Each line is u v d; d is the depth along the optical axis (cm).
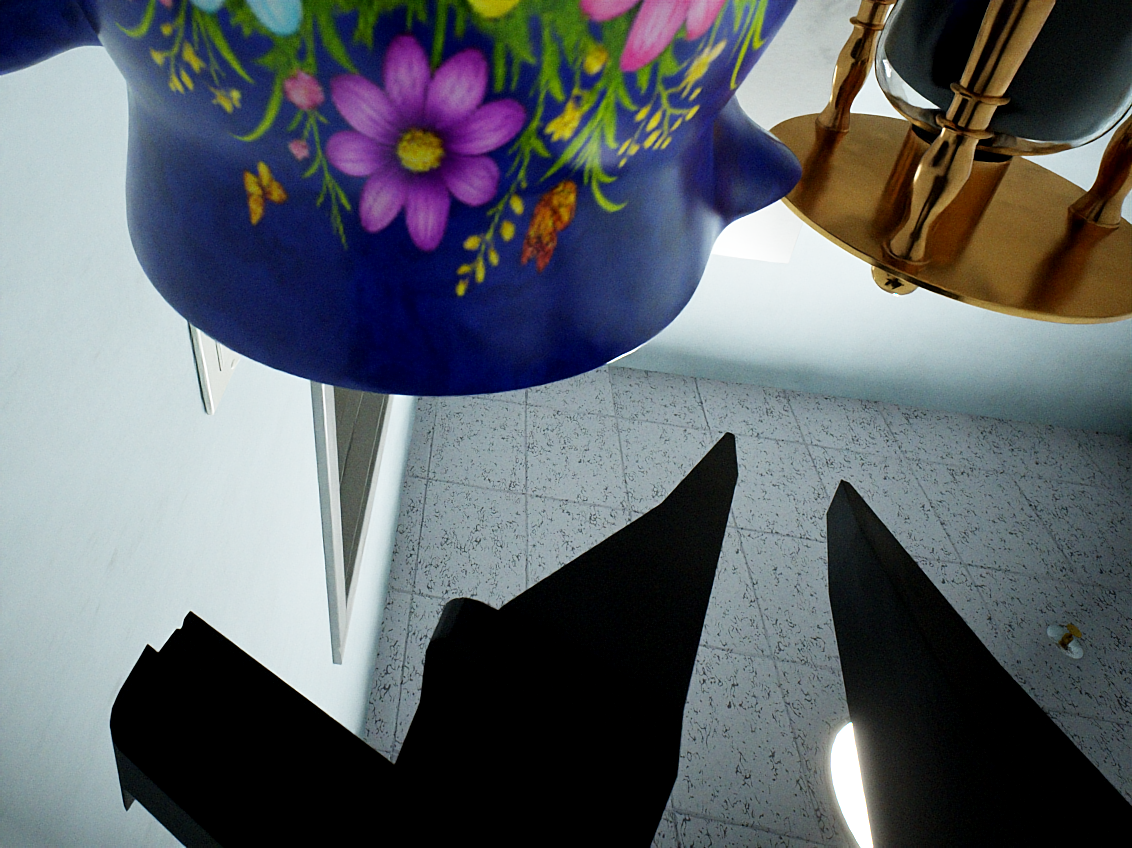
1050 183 14.9
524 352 6.9
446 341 6.7
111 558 32.3
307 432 70.3
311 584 78.4
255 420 52.6
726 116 10.3
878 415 218.6
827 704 151.5
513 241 6.5
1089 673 158.0
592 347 7.2
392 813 8.1
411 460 200.5
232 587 50.4
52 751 28.7
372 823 8.0
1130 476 202.2
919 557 180.2
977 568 177.8
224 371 43.7
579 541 181.2
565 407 218.0
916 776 8.8
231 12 5.1
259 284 6.9
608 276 7.1
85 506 29.7
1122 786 140.7
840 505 12.6
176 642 9.6
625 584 8.9
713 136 9.6
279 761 8.5
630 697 7.3
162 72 6.1
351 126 5.6
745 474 199.3
